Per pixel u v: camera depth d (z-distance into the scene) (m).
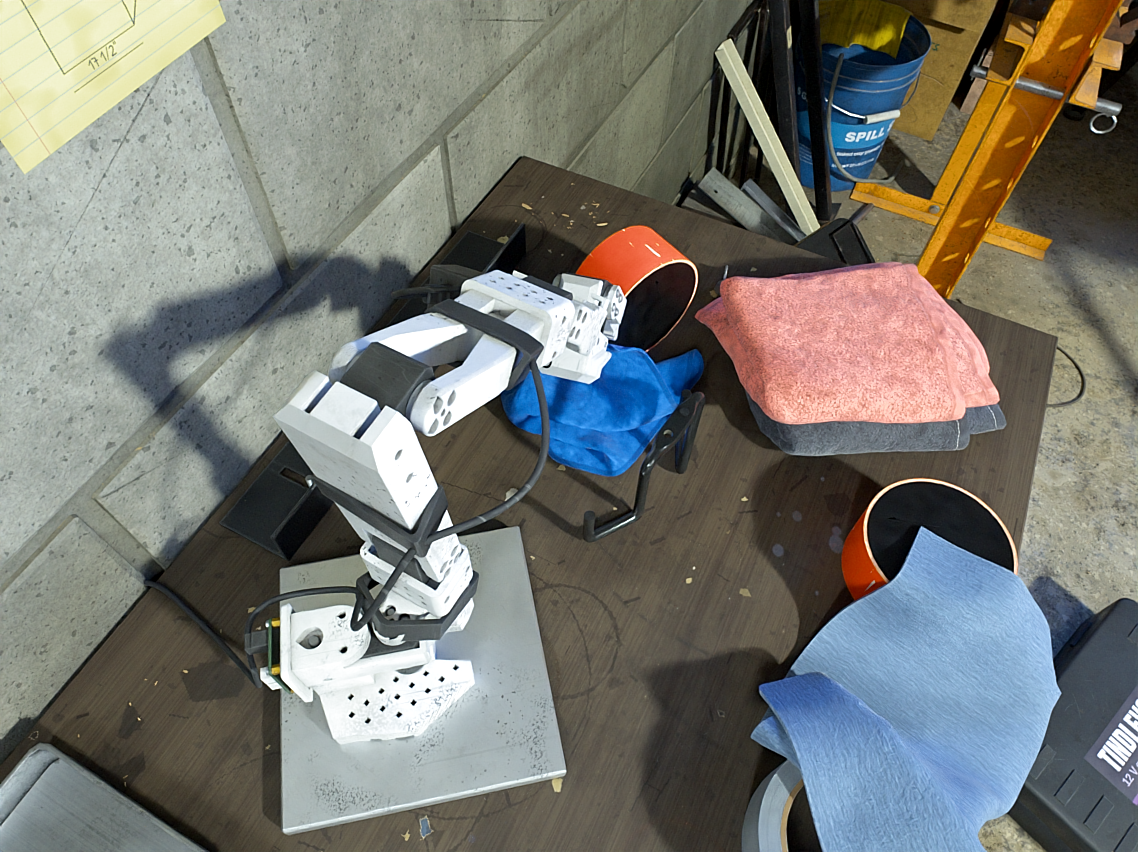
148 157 0.409
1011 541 0.514
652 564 0.554
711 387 0.645
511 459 0.603
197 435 0.531
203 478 0.554
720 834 0.456
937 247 1.556
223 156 0.456
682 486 0.591
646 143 1.218
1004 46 1.275
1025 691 0.492
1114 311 1.791
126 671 0.506
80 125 0.365
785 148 1.671
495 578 0.533
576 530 0.569
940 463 0.605
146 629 0.522
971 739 0.484
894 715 0.491
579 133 0.950
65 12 0.337
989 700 0.496
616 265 0.589
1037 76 1.240
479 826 0.457
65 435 0.430
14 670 0.460
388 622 0.427
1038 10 1.189
